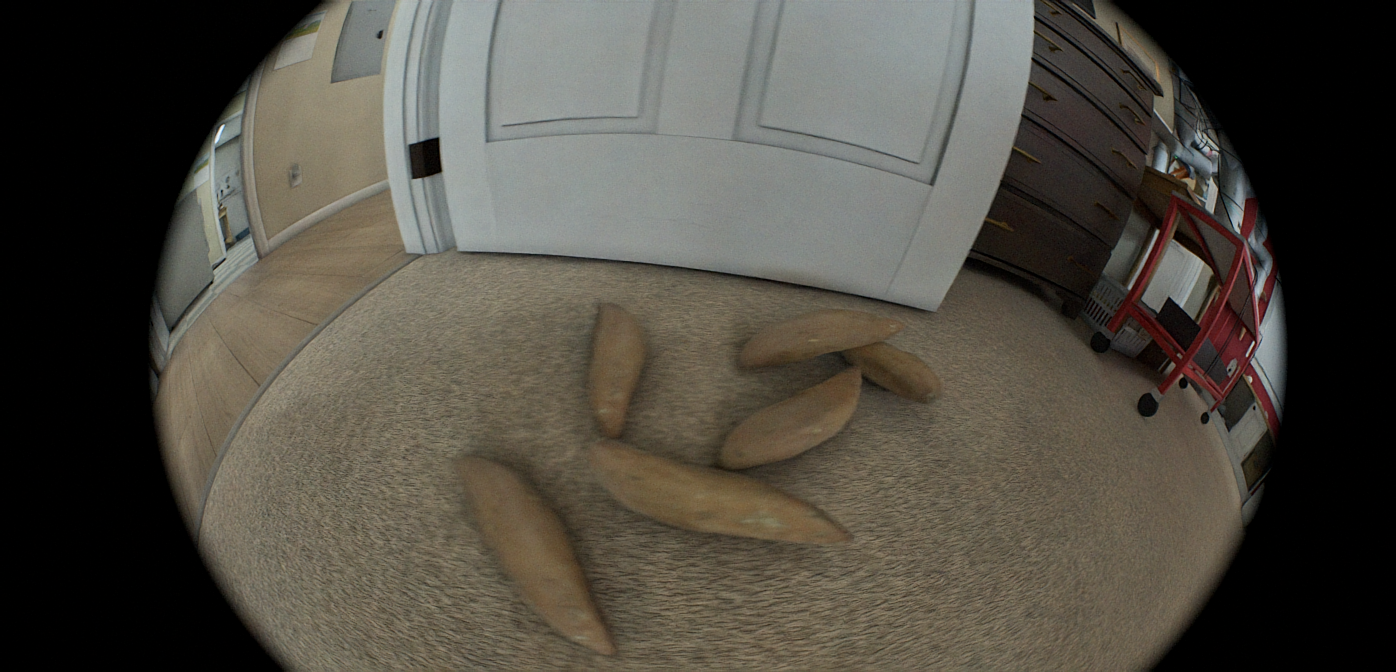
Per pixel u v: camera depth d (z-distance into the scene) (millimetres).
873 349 373
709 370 384
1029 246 655
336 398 253
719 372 384
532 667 123
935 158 372
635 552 217
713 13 249
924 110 317
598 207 486
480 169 430
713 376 377
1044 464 306
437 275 494
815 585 206
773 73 318
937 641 153
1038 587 173
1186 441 332
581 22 254
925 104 310
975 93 270
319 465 183
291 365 262
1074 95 294
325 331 335
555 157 423
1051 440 340
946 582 199
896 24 222
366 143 999
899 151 373
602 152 418
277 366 246
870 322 354
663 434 309
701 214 485
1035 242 641
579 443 287
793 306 519
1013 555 211
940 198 409
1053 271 681
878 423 347
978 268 917
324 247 622
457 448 256
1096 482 273
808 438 275
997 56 205
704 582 204
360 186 1138
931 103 306
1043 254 657
